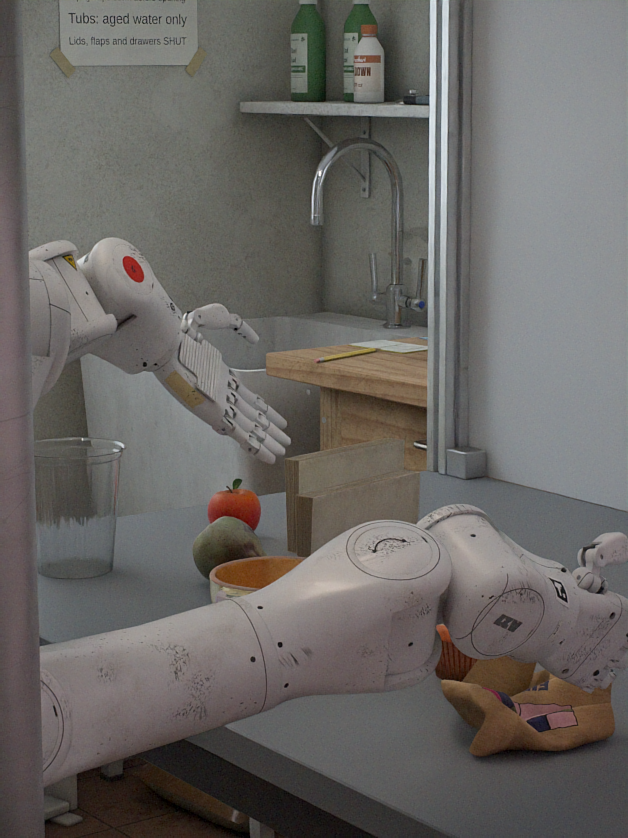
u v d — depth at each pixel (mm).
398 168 3699
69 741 1235
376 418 3039
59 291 1291
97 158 3700
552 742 1565
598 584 1494
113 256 1838
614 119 2371
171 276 3835
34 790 460
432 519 1423
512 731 1554
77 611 1988
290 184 3974
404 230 3828
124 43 3698
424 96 3460
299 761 1559
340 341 3799
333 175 3988
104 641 1275
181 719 1283
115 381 3558
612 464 2436
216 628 1304
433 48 2570
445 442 2636
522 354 2551
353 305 3982
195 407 1924
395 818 1461
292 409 3294
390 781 1513
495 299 2583
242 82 3871
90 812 3645
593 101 2397
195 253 3861
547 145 2471
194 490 3405
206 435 3345
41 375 1276
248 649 1302
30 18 3577
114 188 3731
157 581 2102
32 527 453
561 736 1573
